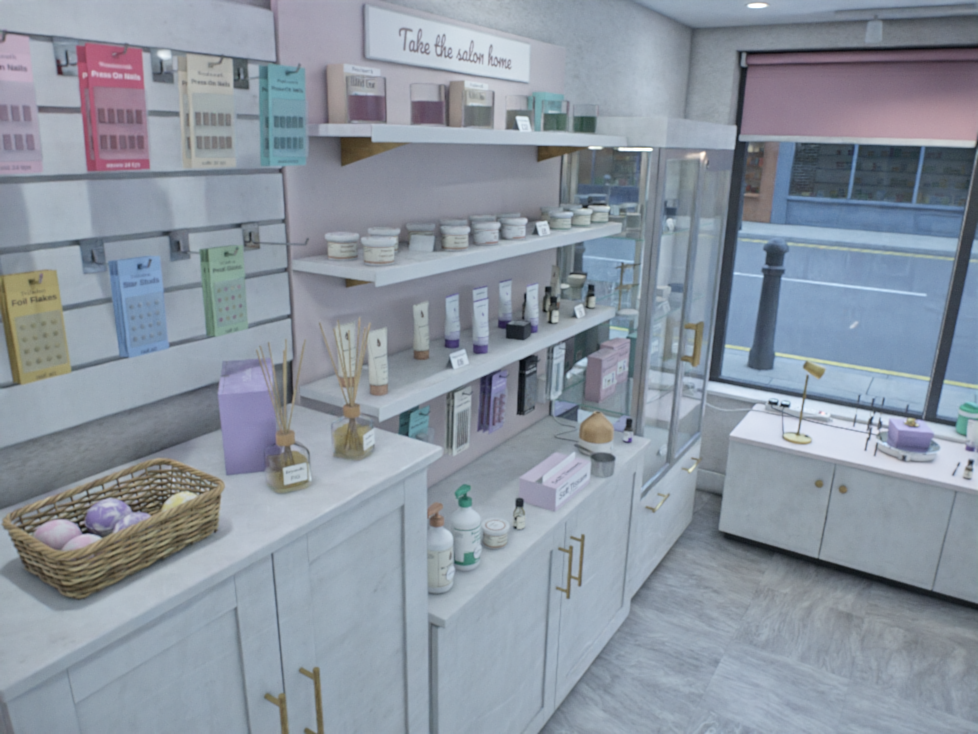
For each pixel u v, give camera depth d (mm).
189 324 1335
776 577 3107
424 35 1720
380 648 1406
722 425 3752
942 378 3259
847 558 3069
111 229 1176
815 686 2469
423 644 1523
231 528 1085
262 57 1361
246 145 1368
